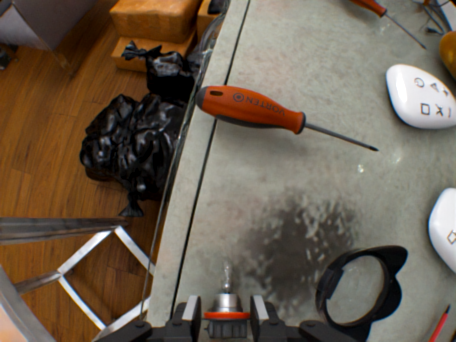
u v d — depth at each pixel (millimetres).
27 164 1104
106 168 876
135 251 966
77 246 1071
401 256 152
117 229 973
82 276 1049
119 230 973
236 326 132
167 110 829
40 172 1106
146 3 884
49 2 675
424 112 183
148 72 950
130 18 926
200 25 1010
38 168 1108
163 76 922
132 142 843
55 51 934
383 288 172
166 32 1003
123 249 1092
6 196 1063
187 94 1052
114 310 1037
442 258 180
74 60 1218
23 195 1077
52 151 1129
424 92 182
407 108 189
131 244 969
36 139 1130
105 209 1113
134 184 913
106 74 1217
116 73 1222
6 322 187
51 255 1047
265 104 163
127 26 984
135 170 866
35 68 1192
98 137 883
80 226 629
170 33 1010
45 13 700
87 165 900
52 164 1120
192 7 949
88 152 881
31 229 392
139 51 922
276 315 128
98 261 1071
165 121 832
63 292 1022
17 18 739
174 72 918
